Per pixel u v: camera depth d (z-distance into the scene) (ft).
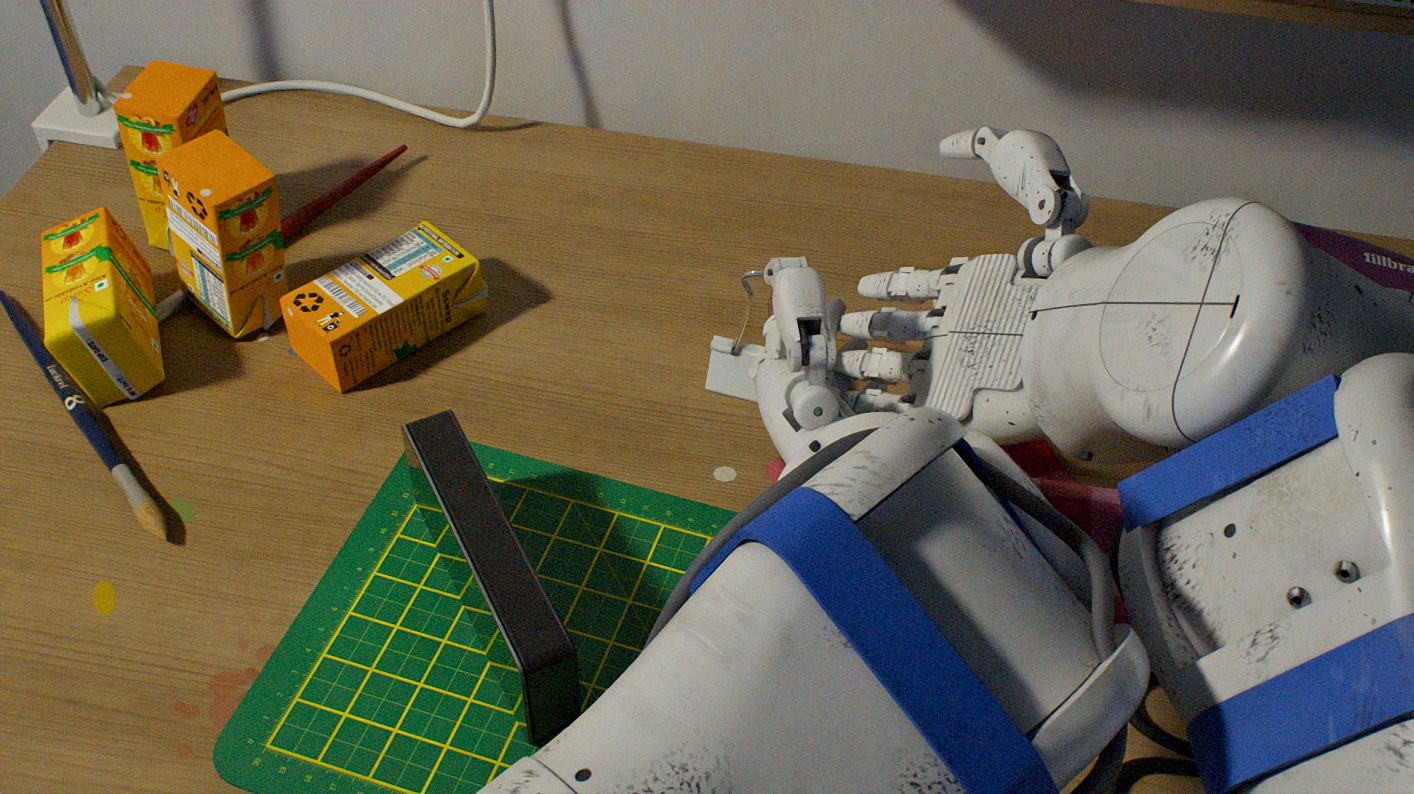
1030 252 1.735
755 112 3.104
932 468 1.153
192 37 3.254
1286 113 2.859
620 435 2.444
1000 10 2.817
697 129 3.167
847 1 2.867
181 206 2.410
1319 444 1.156
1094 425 1.474
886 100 3.018
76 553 2.219
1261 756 1.109
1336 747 1.066
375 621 2.132
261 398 2.481
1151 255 1.358
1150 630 1.230
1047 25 2.821
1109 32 2.806
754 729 1.021
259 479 2.343
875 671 1.044
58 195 2.884
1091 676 1.109
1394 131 2.842
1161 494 1.277
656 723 1.029
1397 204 2.961
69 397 2.419
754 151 3.079
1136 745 2.030
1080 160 3.032
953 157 1.916
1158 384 1.286
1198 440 1.279
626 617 2.153
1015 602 1.118
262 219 2.435
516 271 2.756
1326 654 1.082
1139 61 2.839
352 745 1.977
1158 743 2.023
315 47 3.207
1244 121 2.890
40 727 1.992
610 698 1.081
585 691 2.054
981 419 1.716
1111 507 2.250
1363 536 1.104
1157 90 2.877
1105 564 1.175
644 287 2.734
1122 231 2.913
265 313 2.565
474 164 3.010
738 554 1.114
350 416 2.456
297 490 2.329
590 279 2.746
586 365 2.569
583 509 2.307
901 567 1.111
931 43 2.899
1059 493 2.259
